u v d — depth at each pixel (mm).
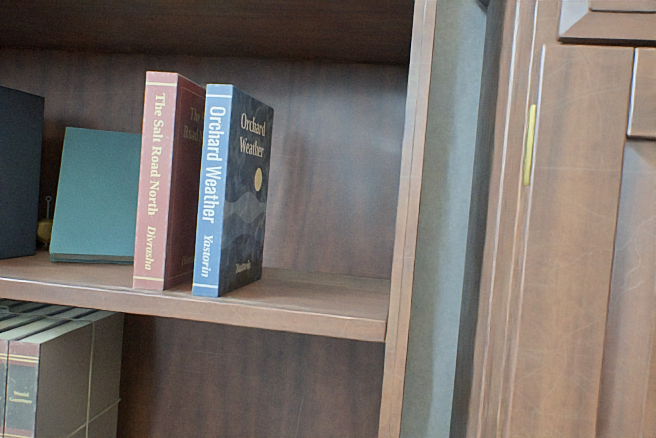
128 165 833
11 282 618
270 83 867
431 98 856
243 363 886
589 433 400
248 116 647
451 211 856
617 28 392
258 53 833
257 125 681
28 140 771
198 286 605
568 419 402
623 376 401
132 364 914
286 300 620
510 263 430
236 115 611
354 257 854
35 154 787
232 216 625
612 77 391
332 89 852
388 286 776
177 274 652
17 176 757
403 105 837
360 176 850
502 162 492
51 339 663
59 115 921
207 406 897
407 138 537
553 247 400
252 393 885
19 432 647
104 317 783
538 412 405
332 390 865
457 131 852
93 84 911
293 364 873
